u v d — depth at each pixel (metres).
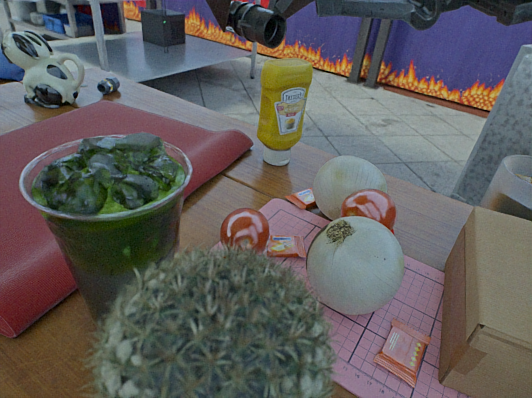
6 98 0.641
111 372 0.134
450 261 0.368
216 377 0.126
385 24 3.284
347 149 2.394
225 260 0.163
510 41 2.998
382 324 0.319
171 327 0.128
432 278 0.373
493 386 0.252
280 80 0.455
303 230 0.416
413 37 3.380
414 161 2.348
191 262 0.163
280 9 0.239
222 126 0.636
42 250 0.337
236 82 3.329
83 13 3.721
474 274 0.276
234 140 0.548
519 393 0.246
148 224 0.205
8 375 0.254
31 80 0.609
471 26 3.101
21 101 0.637
